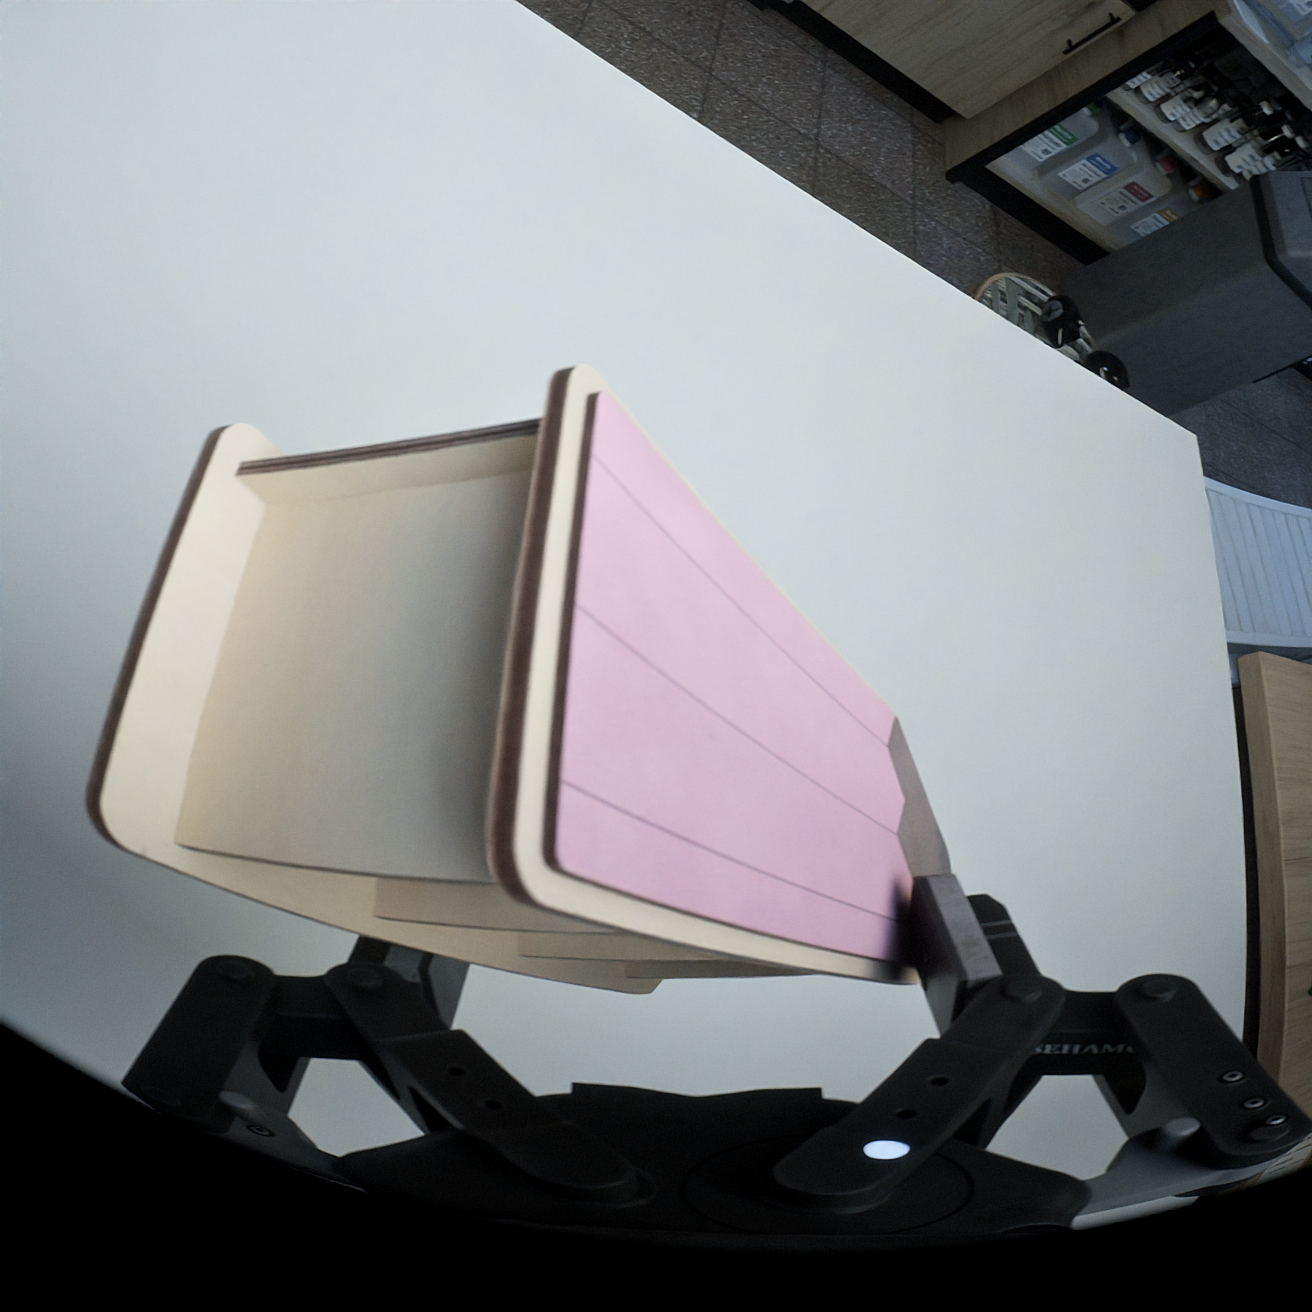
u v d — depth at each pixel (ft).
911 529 2.123
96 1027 0.512
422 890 0.339
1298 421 11.153
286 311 1.512
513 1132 0.190
